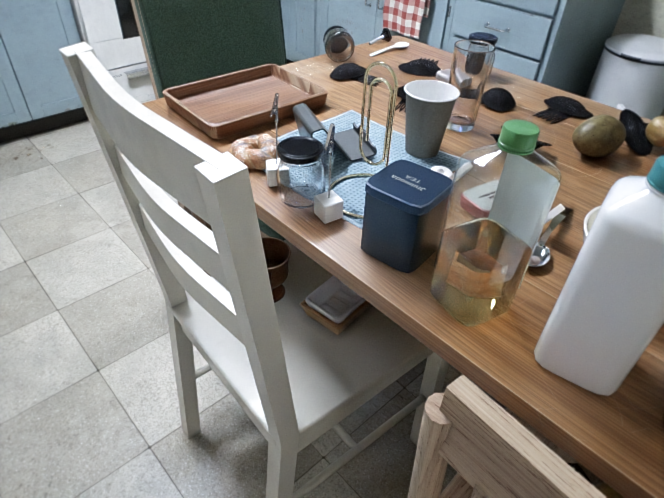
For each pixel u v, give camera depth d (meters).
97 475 1.164
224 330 0.927
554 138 0.935
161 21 1.176
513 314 0.580
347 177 0.793
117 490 1.140
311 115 0.809
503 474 0.334
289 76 1.061
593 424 0.473
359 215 0.711
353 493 1.154
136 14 1.162
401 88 1.053
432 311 0.579
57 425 1.257
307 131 0.789
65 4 2.177
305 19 2.800
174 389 1.351
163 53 1.208
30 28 2.139
